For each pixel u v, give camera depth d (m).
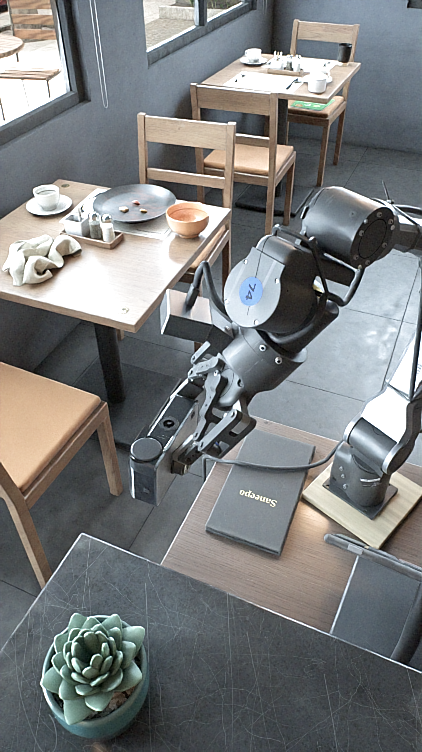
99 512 1.918
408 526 0.882
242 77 3.100
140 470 0.555
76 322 2.682
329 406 2.269
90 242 1.764
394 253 3.132
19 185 2.084
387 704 0.482
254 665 0.507
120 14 2.375
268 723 0.473
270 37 4.058
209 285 0.491
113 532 1.860
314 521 0.891
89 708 0.420
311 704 0.483
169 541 1.832
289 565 0.837
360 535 0.861
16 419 1.607
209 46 3.209
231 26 3.408
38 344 2.449
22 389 1.698
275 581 0.819
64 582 0.569
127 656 0.440
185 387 0.627
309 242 0.447
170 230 1.834
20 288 1.599
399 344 2.549
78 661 0.417
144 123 2.348
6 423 1.596
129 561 0.584
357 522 0.875
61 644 0.448
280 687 0.493
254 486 0.927
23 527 1.474
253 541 0.852
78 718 0.412
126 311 1.508
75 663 0.416
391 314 2.717
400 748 0.458
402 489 0.919
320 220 0.476
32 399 1.666
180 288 2.911
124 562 0.584
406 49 3.795
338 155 3.987
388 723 0.472
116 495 1.963
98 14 2.244
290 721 0.474
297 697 0.487
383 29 3.777
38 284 1.613
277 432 1.031
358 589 0.796
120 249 1.751
